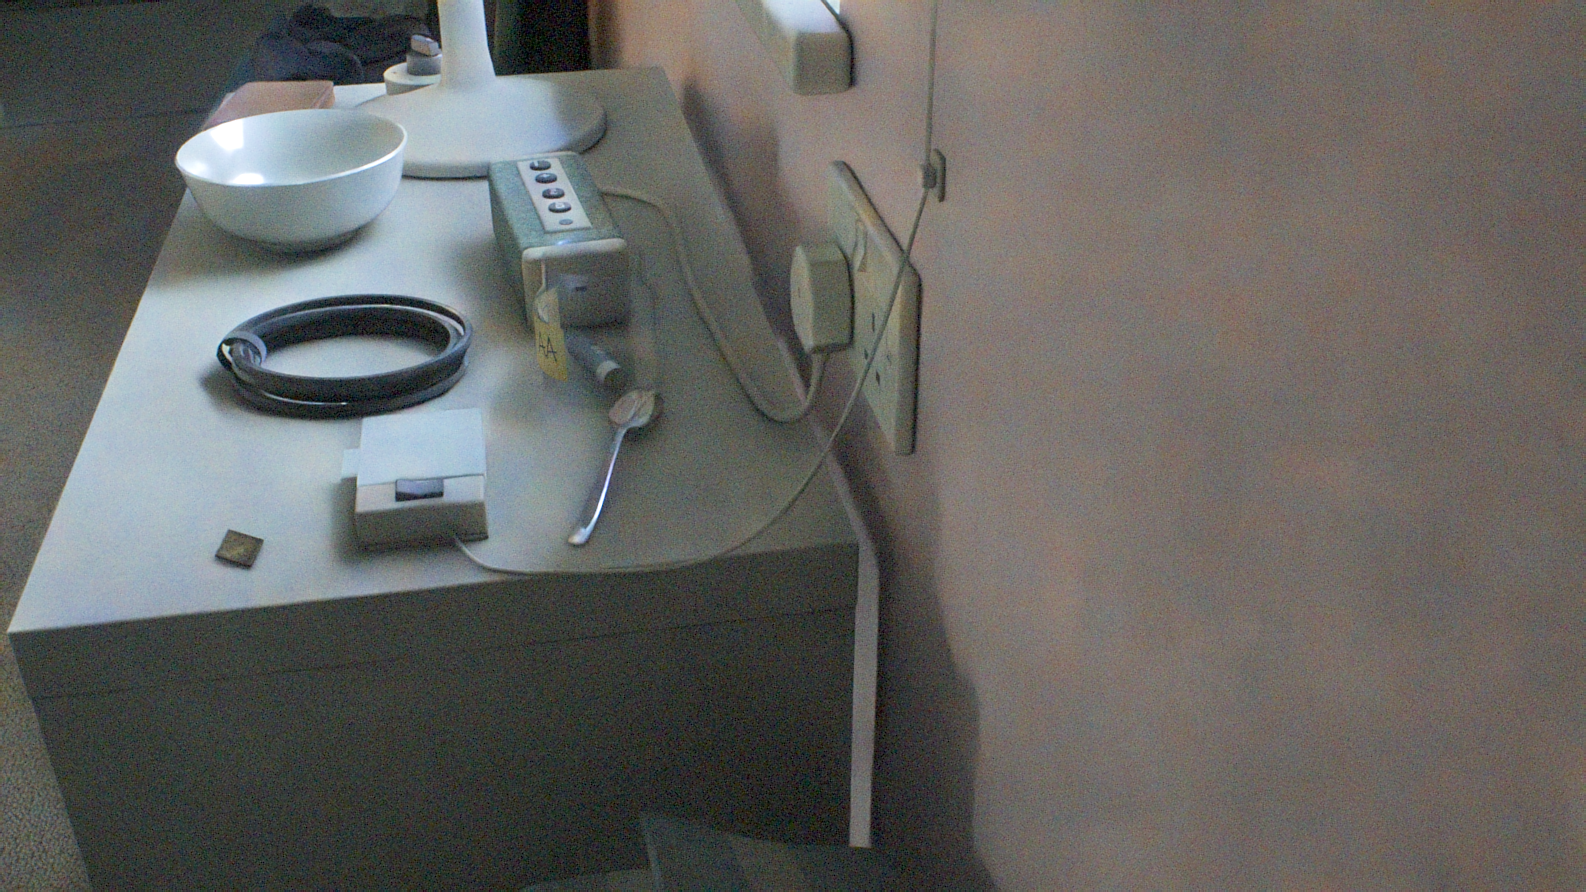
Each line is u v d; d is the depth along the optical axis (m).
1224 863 0.396
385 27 2.274
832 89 0.728
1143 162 0.406
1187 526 0.400
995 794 0.604
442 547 0.723
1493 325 0.264
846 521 0.743
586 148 1.202
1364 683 0.319
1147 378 0.417
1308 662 0.342
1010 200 0.517
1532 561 0.260
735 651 0.746
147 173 3.274
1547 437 0.253
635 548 0.723
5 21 4.365
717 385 0.863
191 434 0.815
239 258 1.018
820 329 0.733
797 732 0.778
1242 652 0.375
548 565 0.711
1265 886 0.373
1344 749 0.329
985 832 0.624
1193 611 0.401
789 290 0.958
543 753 0.754
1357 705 0.322
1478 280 0.267
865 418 0.775
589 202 0.950
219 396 0.852
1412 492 0.294
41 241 2.953
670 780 0.778
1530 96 0.248
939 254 0.611
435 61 1.241
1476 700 0.280
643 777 0.774
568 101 1.231
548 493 0.765
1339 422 0.319
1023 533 0.538
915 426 0.676
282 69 2.137
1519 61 0.250
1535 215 0.250
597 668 0.735
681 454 0.797
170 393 0.855
